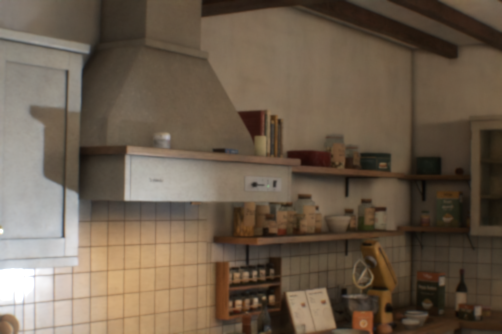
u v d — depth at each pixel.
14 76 3.026
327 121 5.403
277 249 4.925
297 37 5.133
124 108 3.471
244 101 4.698
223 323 4.512
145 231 4.037
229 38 4.592
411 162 6.380
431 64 6.334
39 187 3.120
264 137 3.981
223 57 4.549
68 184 3.225
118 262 3.888
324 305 5.015
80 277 3.697
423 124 6.352
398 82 6.219
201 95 3.901
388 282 5.223
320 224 5.047
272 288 4.834
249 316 4.443
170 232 4.182
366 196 5.808
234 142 4.031
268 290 4.786
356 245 5.672
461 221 6.008
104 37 3.799
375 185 5.914
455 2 4.849
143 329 4.015
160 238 4.122
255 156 3.833
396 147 6.180
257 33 4.801
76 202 3.258
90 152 3.272
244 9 4.107
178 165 3.458
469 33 5.290
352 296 5.200
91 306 3.747
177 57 3.811
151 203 4.073
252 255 4.728
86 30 3.751
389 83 6.102
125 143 3.427
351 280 5.615
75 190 3.254
